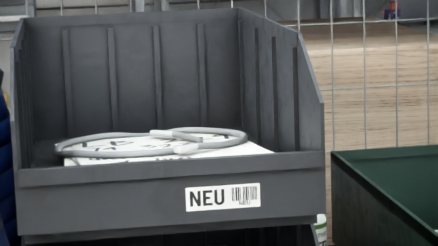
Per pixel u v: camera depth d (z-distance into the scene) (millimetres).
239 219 1148
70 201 1122
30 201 1116
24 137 1212
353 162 1676
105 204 1127
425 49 1787
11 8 5702
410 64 1788
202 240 1663
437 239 1205
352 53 1772
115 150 1348
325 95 1777
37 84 1593
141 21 1597
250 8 6619
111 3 6506
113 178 1119
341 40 1895
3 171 1507
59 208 1121
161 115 1619
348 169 1569
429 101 1802
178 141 1404
